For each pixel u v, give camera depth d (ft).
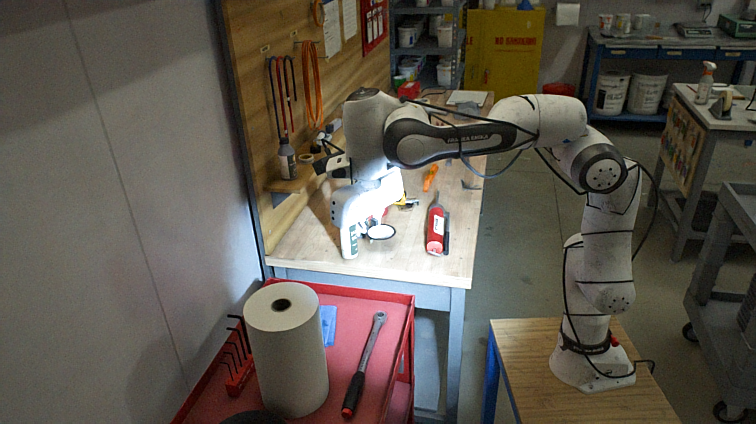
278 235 5.843
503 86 16.171
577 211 11.912
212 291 4.913
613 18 15.827
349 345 4.636
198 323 4.715
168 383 4.328
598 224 3.718
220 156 4.853
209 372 4.324
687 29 14.011
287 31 5.618
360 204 3.614
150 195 3.903
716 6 15.001
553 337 4.963
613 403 4.263
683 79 16.189
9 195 2.750
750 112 8.905
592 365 4.212
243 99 4.784
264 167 5.342
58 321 3.142
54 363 3.136
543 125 3.280
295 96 5.397
